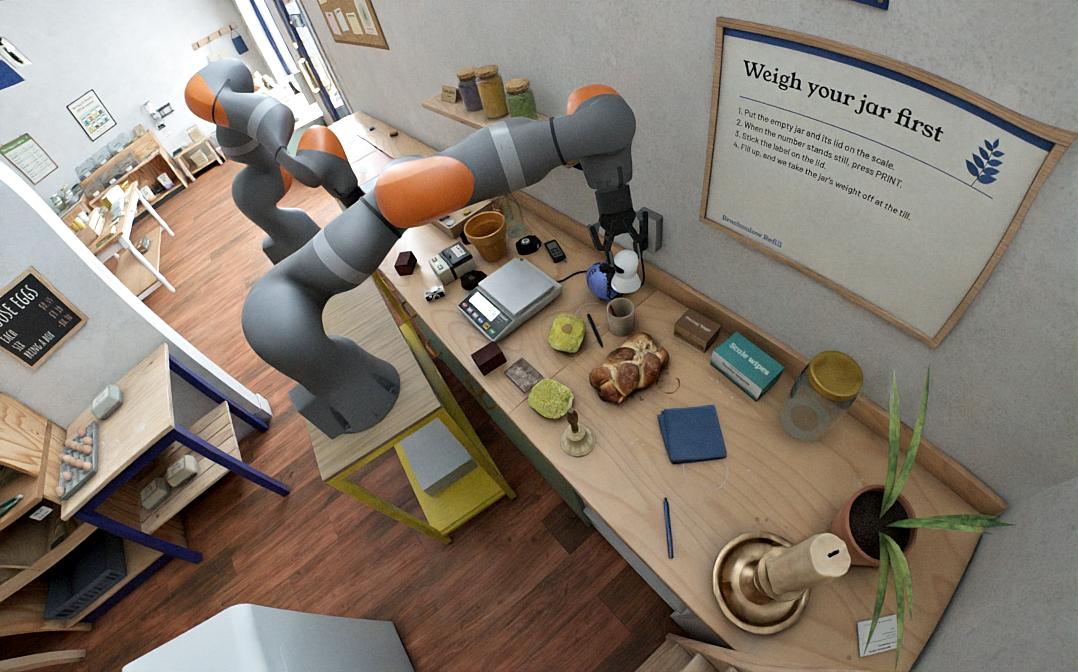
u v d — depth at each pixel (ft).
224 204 14.429
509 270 4.180
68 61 11.576
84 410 4.826
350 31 6.113
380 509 3.991
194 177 17.689
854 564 2.138
